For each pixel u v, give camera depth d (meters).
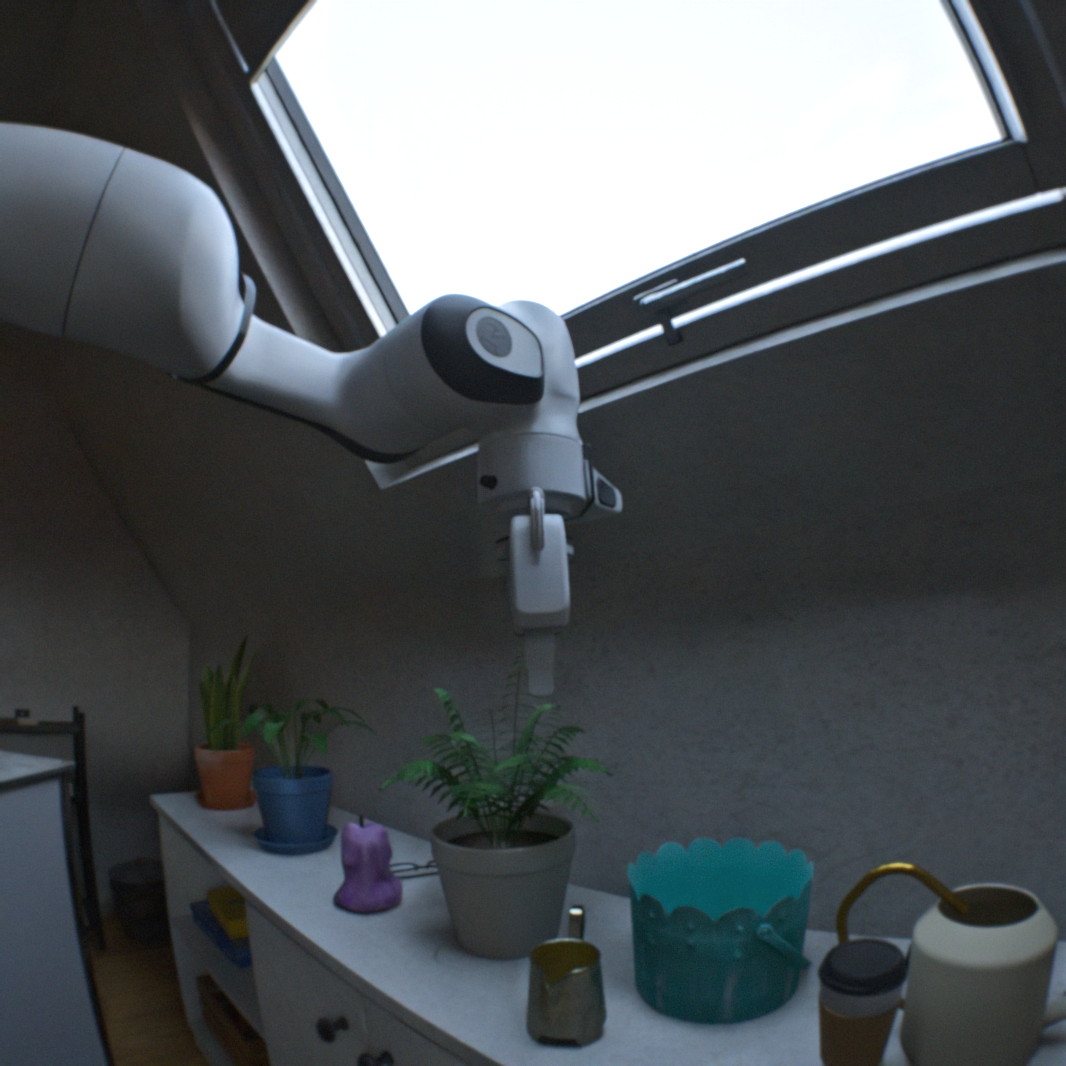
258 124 0.803
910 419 0.507
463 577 1.008
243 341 0.325
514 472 0.426
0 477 1.640
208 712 1.149
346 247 0.870
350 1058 0.490
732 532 0.689
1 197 0.167
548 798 0.534
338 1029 0.488
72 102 0.890
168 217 0.226
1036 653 0.438
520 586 0.350
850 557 0.588
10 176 0.167
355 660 1.226
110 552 1.957
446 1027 0.404
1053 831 0.390
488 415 0.423
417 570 1.069
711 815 0.653
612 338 0.727
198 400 1.189
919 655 0.522
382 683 1.147
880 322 0.477
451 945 0.568
